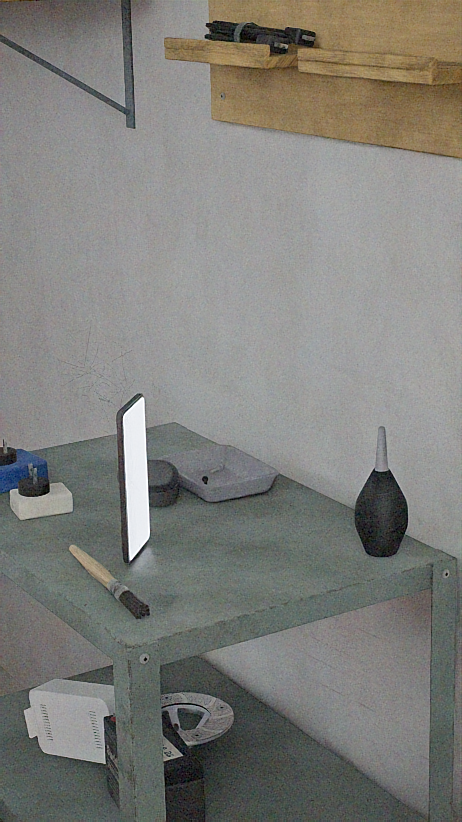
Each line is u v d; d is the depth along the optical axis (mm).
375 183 1636
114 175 2142
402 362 1649
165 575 1559
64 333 2371
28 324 2483
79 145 2219
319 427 1807
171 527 1687
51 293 2387
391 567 1565
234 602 1492
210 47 1681
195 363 2035
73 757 1835
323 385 1785
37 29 2273
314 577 1545
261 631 1479
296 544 1631
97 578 1539
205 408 2033
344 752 1881
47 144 2309
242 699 1990
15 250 2477
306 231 1762
